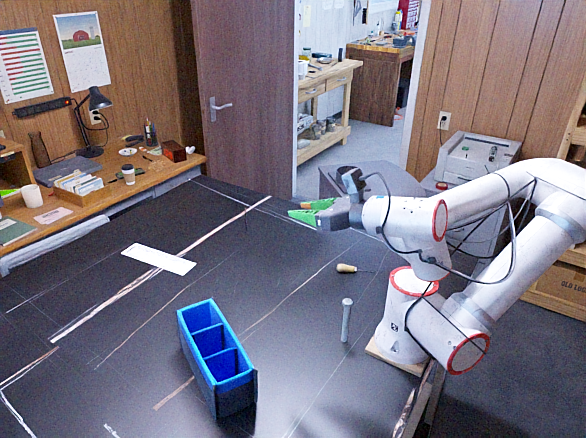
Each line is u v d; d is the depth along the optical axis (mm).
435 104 2858
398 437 986
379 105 5521
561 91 2448
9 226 2046
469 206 1003
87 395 1078
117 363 1162
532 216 2807
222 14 2609
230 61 2775
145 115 3246
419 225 806
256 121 3160
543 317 2623
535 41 2421
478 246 2455
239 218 1807
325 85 4199
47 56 2562
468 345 956
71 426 1008
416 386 1103
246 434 991
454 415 2061
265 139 3309
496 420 2041
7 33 2356
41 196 2241
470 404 2112
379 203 860
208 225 1759
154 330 1265
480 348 982
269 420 1021
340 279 1467
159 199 1947
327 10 4862
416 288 1076
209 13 2529
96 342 1225
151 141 2984
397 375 1132
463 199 1000
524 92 2549
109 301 1370
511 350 2402
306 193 3986
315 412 1039
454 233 2503
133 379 1119
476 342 964
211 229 1734
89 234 1700
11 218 2109
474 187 1020
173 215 1827
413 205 820
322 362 1166
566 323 2582
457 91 2750
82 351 1198
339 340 1233
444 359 964
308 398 1072
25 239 1980
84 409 1045
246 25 2794
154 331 1261
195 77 3543
